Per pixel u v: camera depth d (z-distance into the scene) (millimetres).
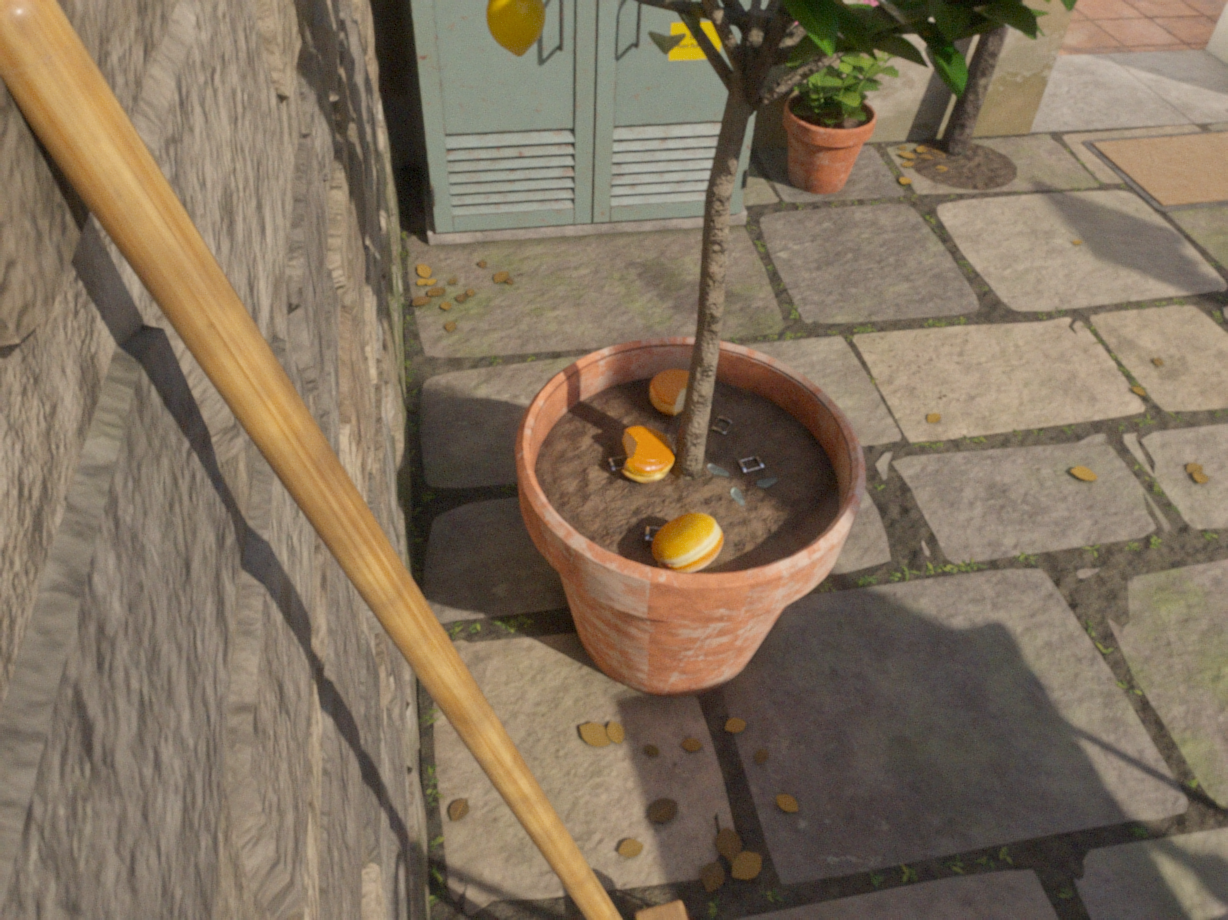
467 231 2436
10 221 244
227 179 516
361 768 852
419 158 2712
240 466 521
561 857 653
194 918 330
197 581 379
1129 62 3432
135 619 312
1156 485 1936
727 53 957
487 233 2450
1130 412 2092
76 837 253
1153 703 1582
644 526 1337
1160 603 1727
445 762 1464
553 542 1274
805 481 1412
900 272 2439
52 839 241
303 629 582
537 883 1342
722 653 1432
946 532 1828
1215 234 2624
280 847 475
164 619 336
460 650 1605
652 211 2478
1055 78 3313
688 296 2333
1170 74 3371
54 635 264
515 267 2393
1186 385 2163
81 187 269
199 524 390
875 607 1697
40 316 257
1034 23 706
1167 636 1677
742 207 2561
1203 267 2508
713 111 2318
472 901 1322
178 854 321
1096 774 1488
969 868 1379
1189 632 1685
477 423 1992
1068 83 3288
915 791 1458
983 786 1467
